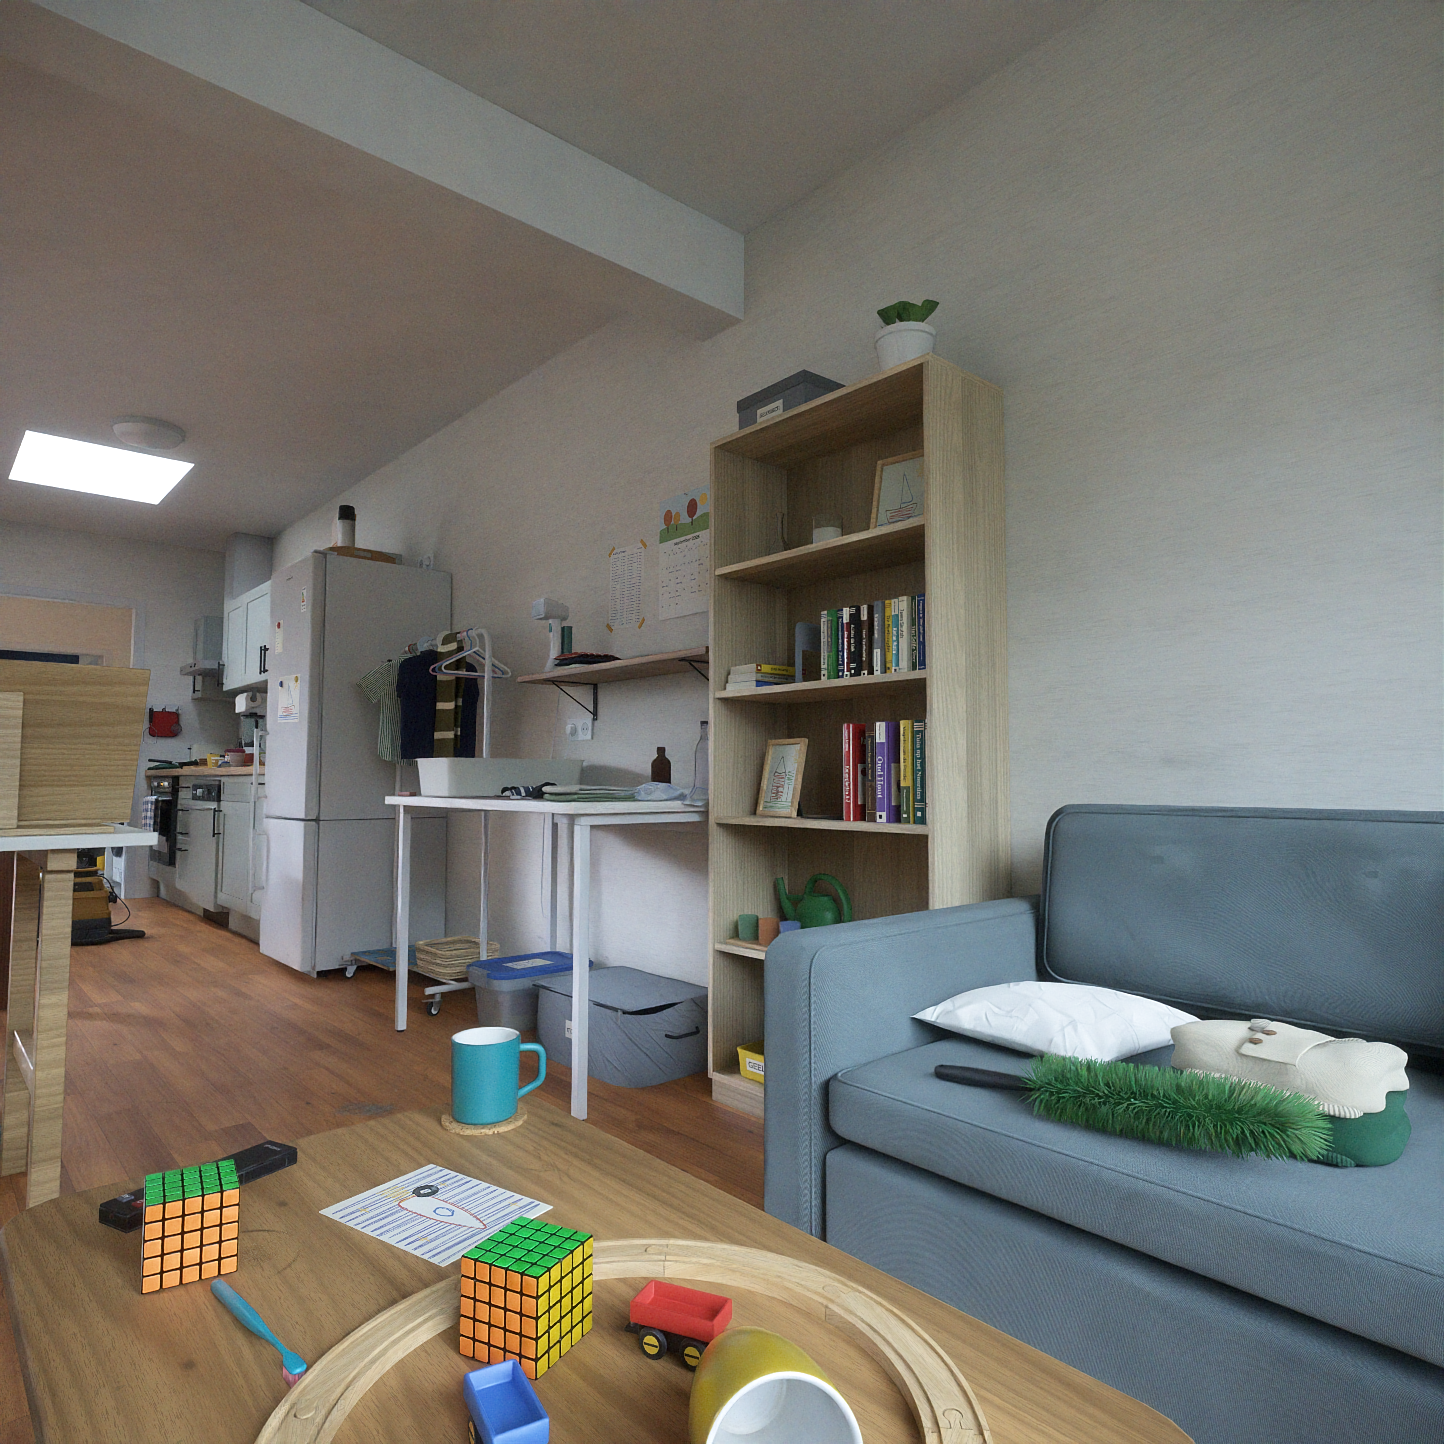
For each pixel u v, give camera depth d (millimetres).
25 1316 711
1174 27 1974
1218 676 1853
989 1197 1252
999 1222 1190
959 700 2067
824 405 2300
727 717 2580
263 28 2037
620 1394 621
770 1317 710
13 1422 1250
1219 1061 1135
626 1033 2619
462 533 4427
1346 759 1684
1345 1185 994
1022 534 2193
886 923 1620
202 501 5869
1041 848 2124
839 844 2565
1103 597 2038
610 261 2633
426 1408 607
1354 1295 888
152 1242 743
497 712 4094
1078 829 1793
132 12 1872
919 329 2203
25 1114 2047
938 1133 1242
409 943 4267
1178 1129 1041
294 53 2078
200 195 2792
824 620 2315
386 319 3538
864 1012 1496
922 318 2250
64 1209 886
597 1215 874
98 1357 660
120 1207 853
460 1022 3294
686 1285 754
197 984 3898
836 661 2289
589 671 3104
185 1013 3417
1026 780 2159
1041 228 2189
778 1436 565
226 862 5196
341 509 4301
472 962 3285
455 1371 645
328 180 2282
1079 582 2081
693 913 3037
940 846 1997
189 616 7005
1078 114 2131
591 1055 2706
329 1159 1002
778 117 2456
